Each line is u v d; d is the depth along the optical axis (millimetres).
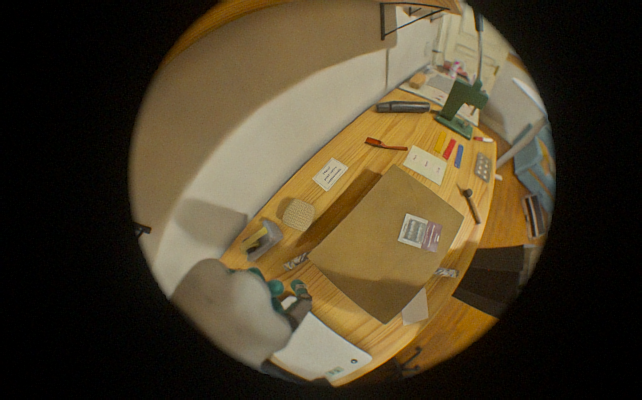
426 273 192
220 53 111
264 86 220
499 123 1235
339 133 497
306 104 336
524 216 713
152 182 100
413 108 469
